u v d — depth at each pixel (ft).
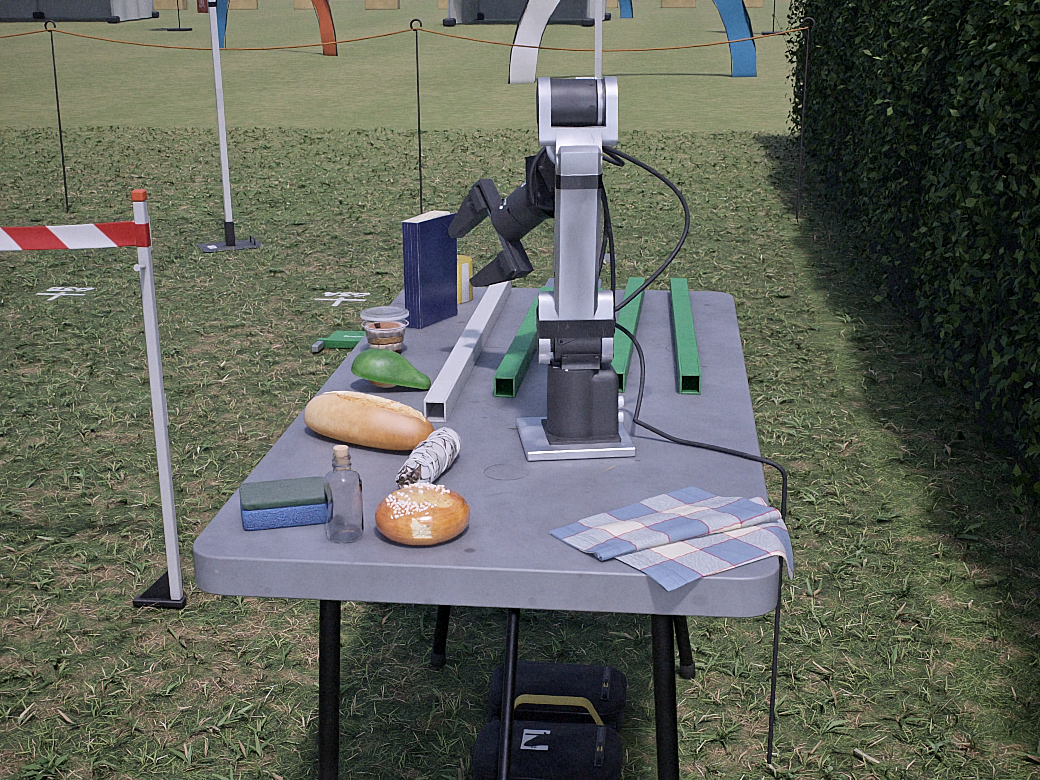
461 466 5.343
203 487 11.737
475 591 4.480
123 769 7.634
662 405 6.056
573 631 9.166
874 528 10.785
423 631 9.042
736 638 9.055
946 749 7.765
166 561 10.289
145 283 8.800
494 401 6.129
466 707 8.242
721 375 6.487
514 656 5.619
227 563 4.550
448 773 7.573
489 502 4.985
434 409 5.995
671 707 5.013
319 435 5.706
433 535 4.566
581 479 5.200
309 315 17.247
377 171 28.957
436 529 4.563
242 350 15.883
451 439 5.311
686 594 4.400
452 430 5.374
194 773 7.591
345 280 19.311
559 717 7.893
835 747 7.737
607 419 5.493
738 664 8.720
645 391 6.255
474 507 4.941
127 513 11.194
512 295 8.071
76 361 15.495
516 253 6.176
